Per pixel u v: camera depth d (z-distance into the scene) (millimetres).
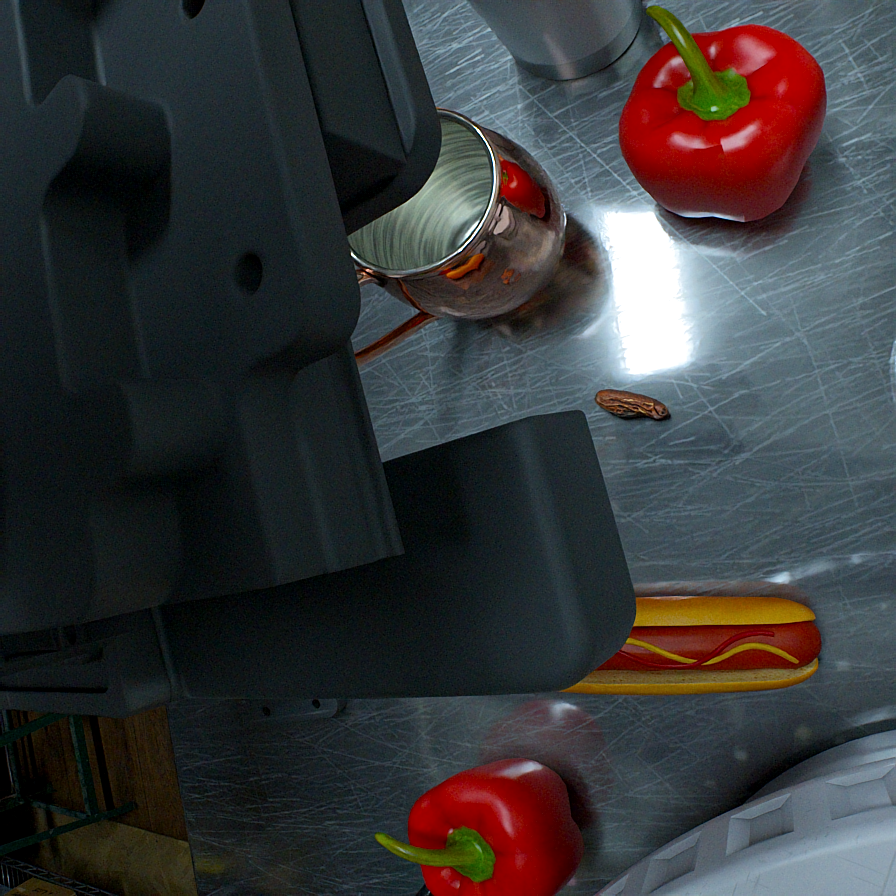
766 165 239
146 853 1800
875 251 278
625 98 323
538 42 298
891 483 278
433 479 51
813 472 292
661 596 321
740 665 279
